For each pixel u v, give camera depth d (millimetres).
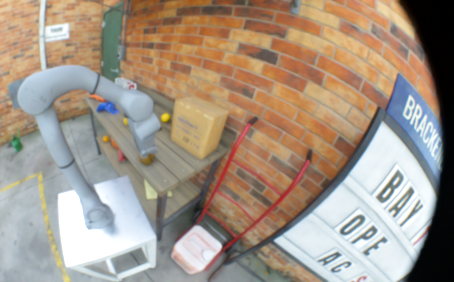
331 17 273
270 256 970
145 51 1306
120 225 448
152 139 451
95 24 1867
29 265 589
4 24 645
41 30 1219
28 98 144
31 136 1908
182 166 778
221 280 920
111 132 926
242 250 1157
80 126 2392
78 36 1797
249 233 1094
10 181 1131
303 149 629
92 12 1677
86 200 351
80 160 1758
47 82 158
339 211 328
